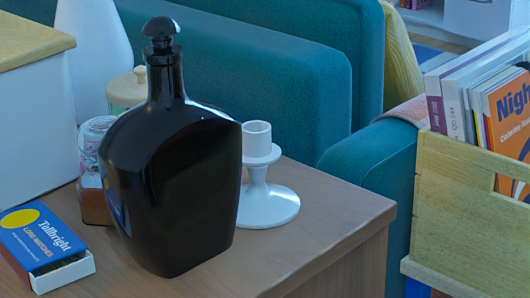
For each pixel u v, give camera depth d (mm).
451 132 1157
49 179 829
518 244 1116
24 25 834
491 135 1103
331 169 1289
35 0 1752
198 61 1416
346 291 807
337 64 1306
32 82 777
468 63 1190
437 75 1136
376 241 822
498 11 3248
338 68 1307
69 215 796
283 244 745
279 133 1334
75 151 845
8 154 780
